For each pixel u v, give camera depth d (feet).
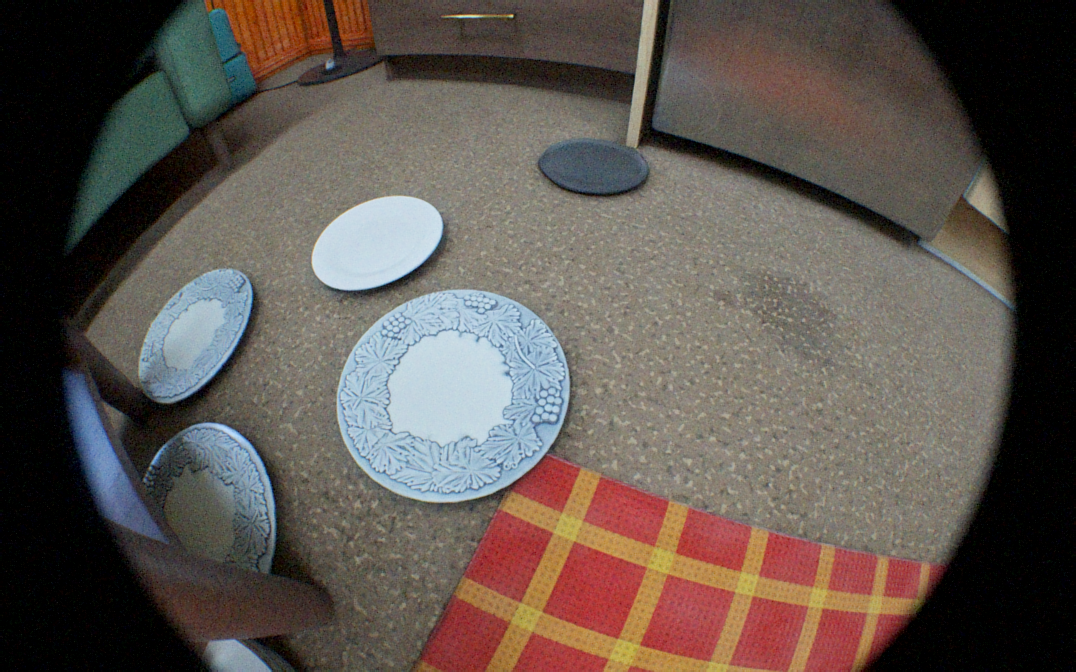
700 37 1.361
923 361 1.116
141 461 0.870
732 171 1.871
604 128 2.121
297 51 4.010
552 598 0.750
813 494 0.873
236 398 1.064
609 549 0.819
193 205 1.859
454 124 2.175
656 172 1.821
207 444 0.902
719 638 0.656
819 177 1.571
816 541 0.783
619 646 0.671
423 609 0.740
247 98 3.295
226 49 2.636
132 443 0.904
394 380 1.084
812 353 1.165
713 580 0.750
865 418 0.999
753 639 0.639
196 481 0.838
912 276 1.426
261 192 1.839
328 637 0.663
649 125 2.174
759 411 1.046
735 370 1.136
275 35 3.563
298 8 3.626
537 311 1.282
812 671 0.540
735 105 1.537
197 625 0.284
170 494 0.794
